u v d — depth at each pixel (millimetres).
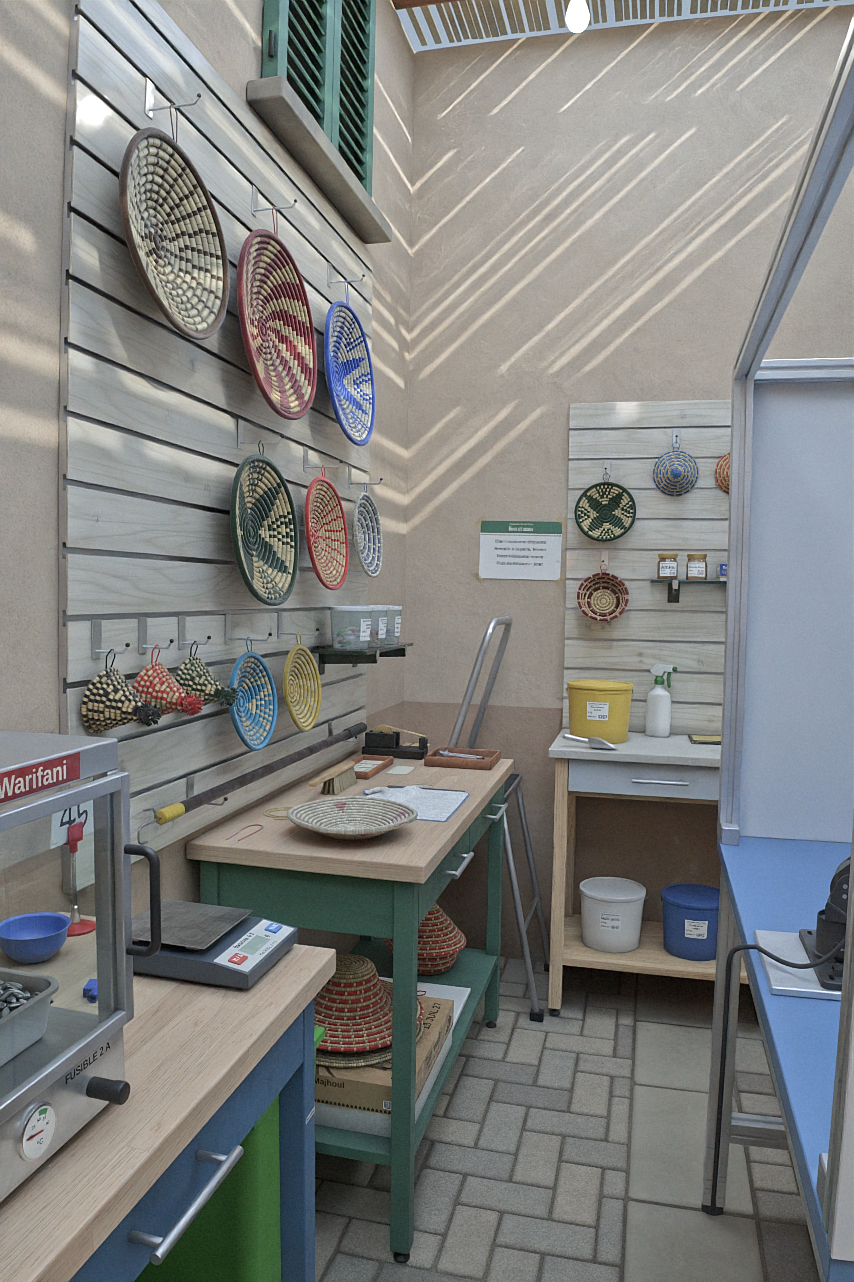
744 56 2868
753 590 1812
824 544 1773
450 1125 2170
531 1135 2132
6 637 1230
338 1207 1857
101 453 1402
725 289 2929
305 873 1702
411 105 3132
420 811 1992
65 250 1307
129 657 1500
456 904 3271
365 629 2326
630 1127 2173
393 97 2917
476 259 3130
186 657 1688
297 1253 1201
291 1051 1136
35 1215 667
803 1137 791
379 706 2990
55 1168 727
